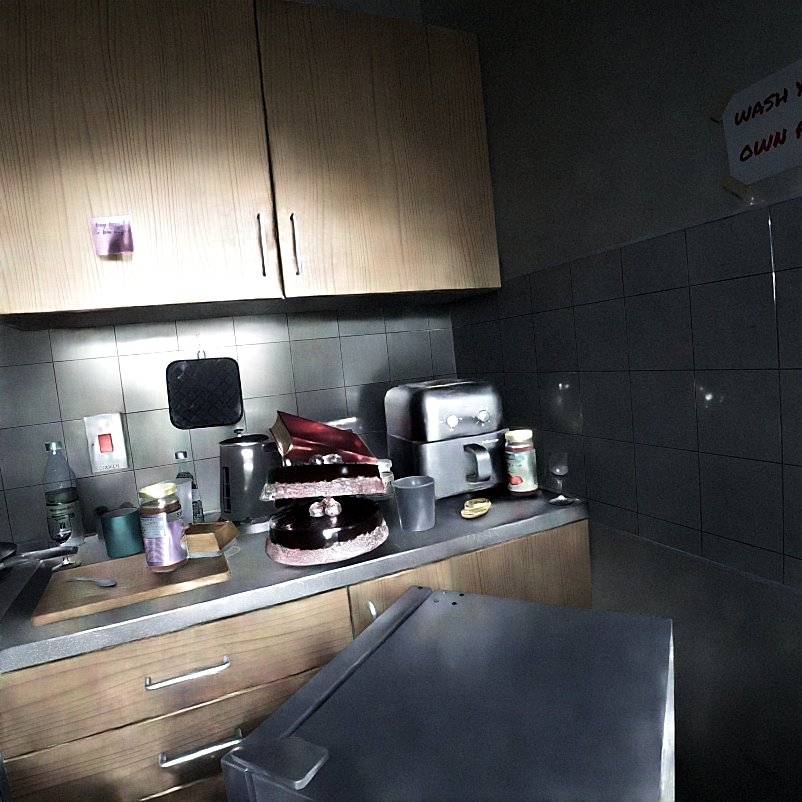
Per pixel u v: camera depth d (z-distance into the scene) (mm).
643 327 1019
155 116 1058
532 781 502
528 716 597
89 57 1003
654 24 897
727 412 876
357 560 996
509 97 1299
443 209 1338
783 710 830
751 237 800
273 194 1169
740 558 882
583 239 1136
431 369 1698
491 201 1395
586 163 1097
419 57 1297
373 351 1615
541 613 832
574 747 540
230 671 894
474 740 568
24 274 975
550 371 1295
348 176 1233
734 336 848
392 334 1639
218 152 1112
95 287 1027
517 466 1289
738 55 772
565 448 1279
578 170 1121
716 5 789
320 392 1552
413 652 759
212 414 1392
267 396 1489
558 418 1289
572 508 1186
